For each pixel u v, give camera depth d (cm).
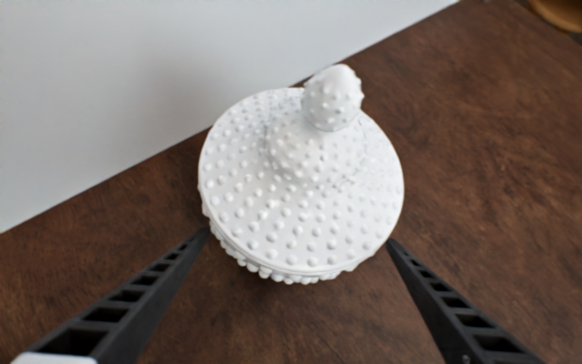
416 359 20.9
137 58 17.4
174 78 20.4
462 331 8.5
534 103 35.8
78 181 22.0
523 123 33.9
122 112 19.7
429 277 11.9
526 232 27.1
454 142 31.0
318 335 20.7
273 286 21.8
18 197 19.5
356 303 22.1
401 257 13.3
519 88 36.8
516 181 29.7
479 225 26.7
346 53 34.1
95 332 7.8
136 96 19.5
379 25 34.1
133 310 8.6
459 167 29.6
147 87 19.5
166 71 19.5
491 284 24.3
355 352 20.6
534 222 27.7
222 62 22.2
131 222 22.6
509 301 23.8
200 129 27.0
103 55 16.0
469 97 34.7
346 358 20.3
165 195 23.9
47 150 18.2
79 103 17.2
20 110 15.4
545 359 22.1
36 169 18.8
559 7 106.6
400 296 22.8
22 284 19.7
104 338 7.5
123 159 23.3
